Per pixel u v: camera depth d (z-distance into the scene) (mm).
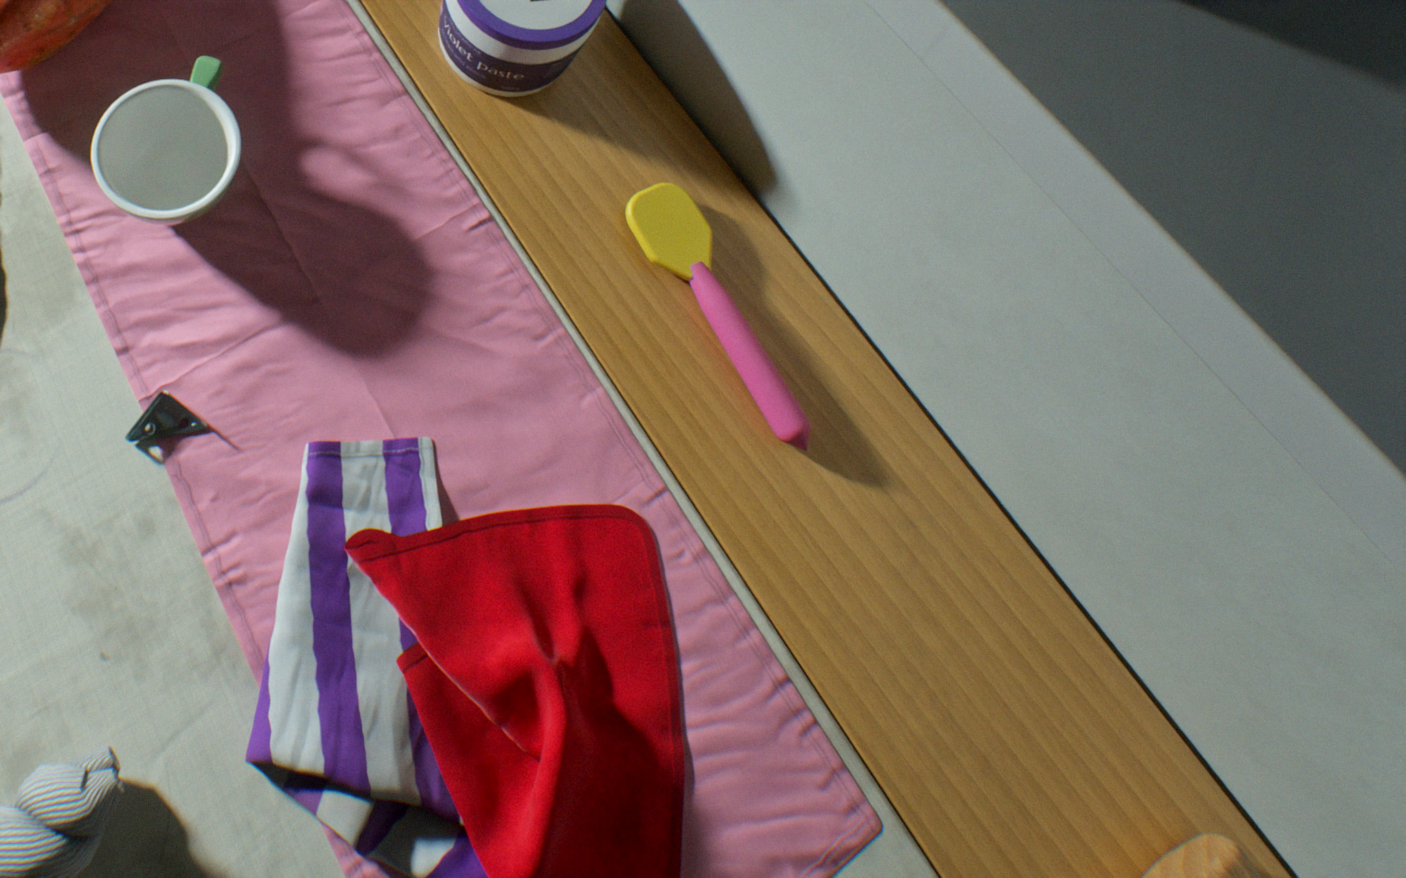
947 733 541
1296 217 230
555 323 640
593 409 615
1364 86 249
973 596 575
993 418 579
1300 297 221
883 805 524
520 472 594
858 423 619
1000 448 584
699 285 641
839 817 520
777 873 507
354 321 634
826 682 550
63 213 660
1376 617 421
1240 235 227
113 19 735
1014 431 568
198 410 603
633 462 601
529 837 489
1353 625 432
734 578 573
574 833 501
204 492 581
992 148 497
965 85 259
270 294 639
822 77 585
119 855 499
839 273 651
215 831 505
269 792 514
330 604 544
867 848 514
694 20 674
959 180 525
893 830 519
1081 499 544
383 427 603
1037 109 243
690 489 596
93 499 577
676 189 674
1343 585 429
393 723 517
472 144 701
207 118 663
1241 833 525
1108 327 480
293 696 519
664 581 569
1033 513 583
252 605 554
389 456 594
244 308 634
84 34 727
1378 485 208
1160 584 520
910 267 587
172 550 566
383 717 518
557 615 557
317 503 569
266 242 657
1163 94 245
